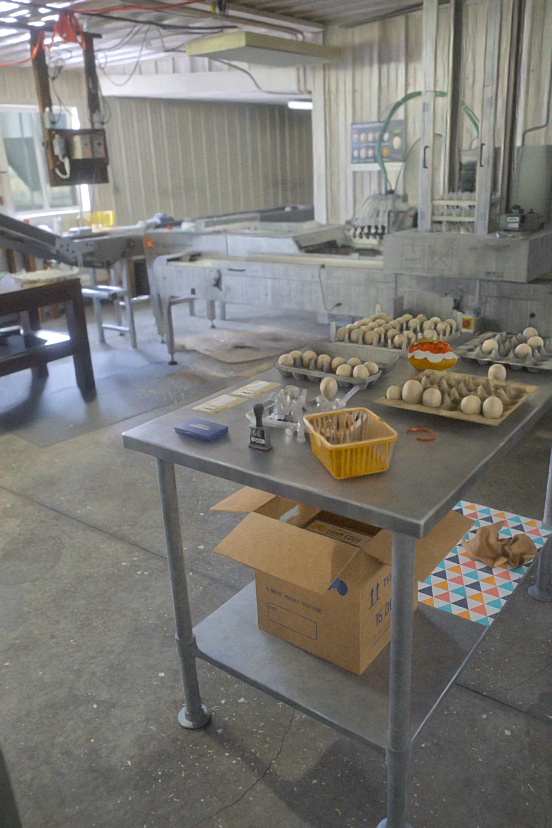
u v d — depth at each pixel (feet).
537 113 14.899
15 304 13.296
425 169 11.388
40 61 15.380
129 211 25.780
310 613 5.365
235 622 5.916
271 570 4.801
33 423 13.204
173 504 5.223
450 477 4.098
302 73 17.727
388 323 7.164
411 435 4.735
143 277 25.334
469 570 6.491
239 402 5.530
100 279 25.267
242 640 5.689
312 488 4.044
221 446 4.698
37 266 22.964
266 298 14.208
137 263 25.273
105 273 25.404
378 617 5.333
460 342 6.979
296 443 4.690
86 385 15.055
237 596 6.270
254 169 31.193
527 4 14.349
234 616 5.995
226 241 16.091
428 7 10.545
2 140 21.144
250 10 14.852
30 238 15.230
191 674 5.801
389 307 12.515
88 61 16.406
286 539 5.056
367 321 7.291
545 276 11.793
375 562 5.098
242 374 15.636
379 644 5.449
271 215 22.029
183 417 5.267
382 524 3.787
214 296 15.085
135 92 21.694
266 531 5.174
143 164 25.929
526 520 7.316
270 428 4.973
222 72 19.428
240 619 5.952
